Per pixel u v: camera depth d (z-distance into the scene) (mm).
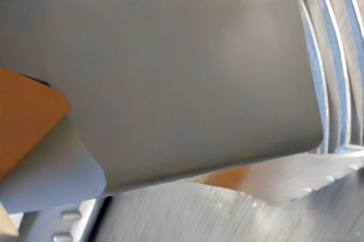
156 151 98
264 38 125
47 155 88
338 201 359
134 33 99
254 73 121
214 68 112
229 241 432
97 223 575
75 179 90
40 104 75
